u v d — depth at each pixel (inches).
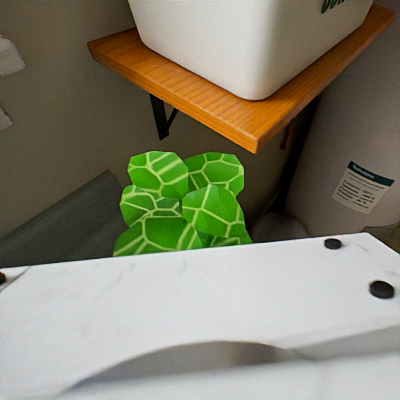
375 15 19.70
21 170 11.71
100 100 13.18
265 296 2.57
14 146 11.02
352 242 3.80
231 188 5.60
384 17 19.80
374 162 32.36
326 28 12.17
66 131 12.52
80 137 13.27
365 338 2.26
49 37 10.17
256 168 39.09
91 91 12.57
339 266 3.15
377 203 37.34
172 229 5.02
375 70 26.31
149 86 10.86
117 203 16.81
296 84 12.19
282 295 2.60
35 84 10.55
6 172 11.25
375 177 33.83
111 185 15.63
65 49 10.81
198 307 2.39
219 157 6.13
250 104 10.72
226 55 9.56
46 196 13.32
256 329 2.16
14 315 2.24
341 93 31.12
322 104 35.76
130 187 6.23
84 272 2.88
